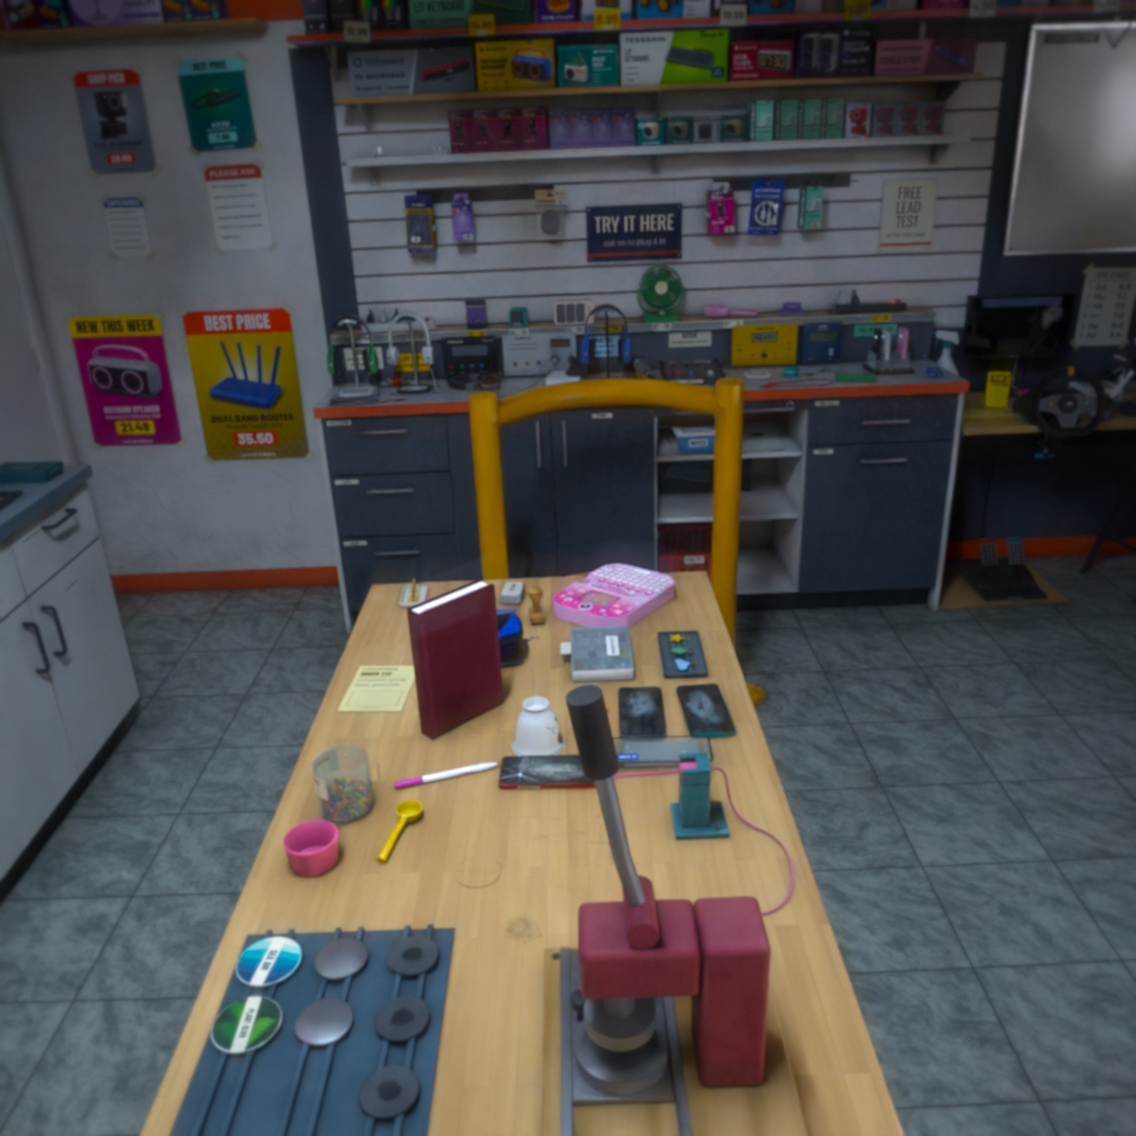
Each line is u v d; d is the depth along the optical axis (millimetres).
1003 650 3460
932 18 3232
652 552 3658
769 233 3557
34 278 3689
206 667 3572
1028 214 3630
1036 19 3380
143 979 2206
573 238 3660
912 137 3394
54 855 2619
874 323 3690
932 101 3361
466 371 3715
